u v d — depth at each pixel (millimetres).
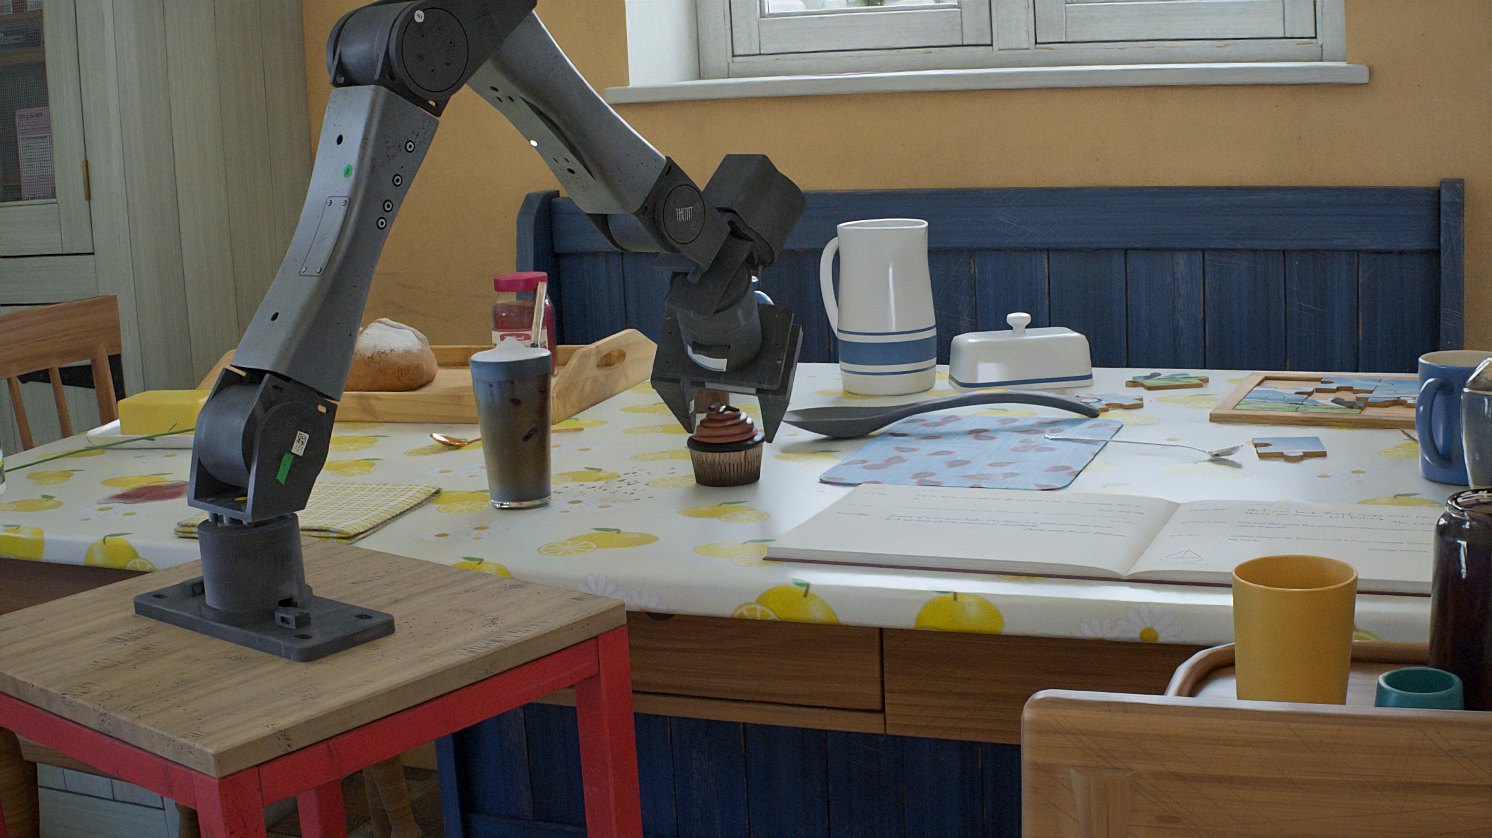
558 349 2160
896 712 1341
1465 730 560
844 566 1302
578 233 2685
